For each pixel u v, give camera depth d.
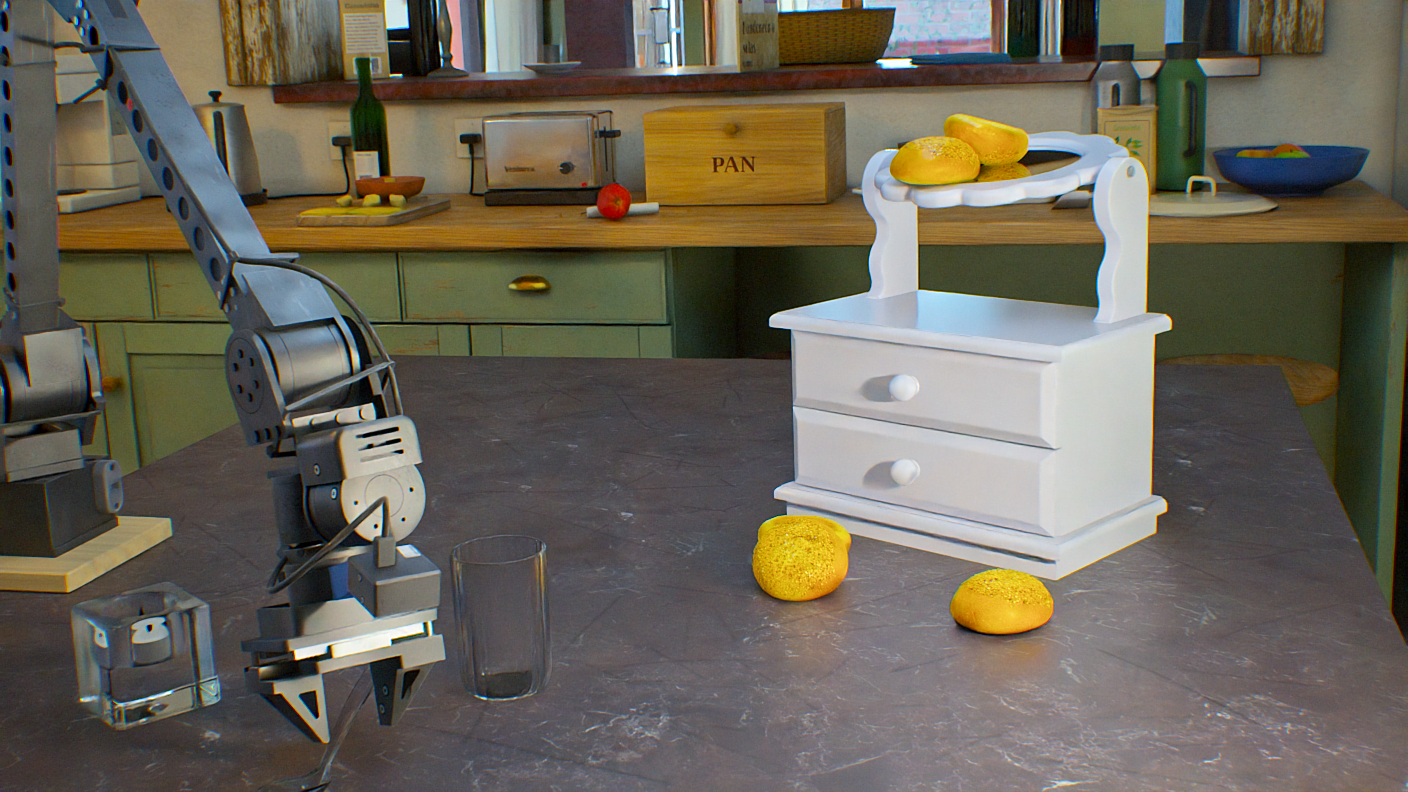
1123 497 1.416
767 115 3.175
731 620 1.277
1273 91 3.263
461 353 3.159
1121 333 1.355
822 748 1.048
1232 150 3.181
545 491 1.653
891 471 1.411
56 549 1.438
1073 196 2.961
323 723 1.044
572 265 3.073
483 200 3.514
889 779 1.002
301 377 1.041
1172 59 3.160
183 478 1.755
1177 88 3.145
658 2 8.639
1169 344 3.400
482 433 1.902
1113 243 1.385
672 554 1.442
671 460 1.754
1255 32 3.243
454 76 3.883
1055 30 8.882
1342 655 1.168
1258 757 1.015
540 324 3.126
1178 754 1.022
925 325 1.404
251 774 1.042
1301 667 1.149
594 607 1.317
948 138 1.420
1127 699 1.106
